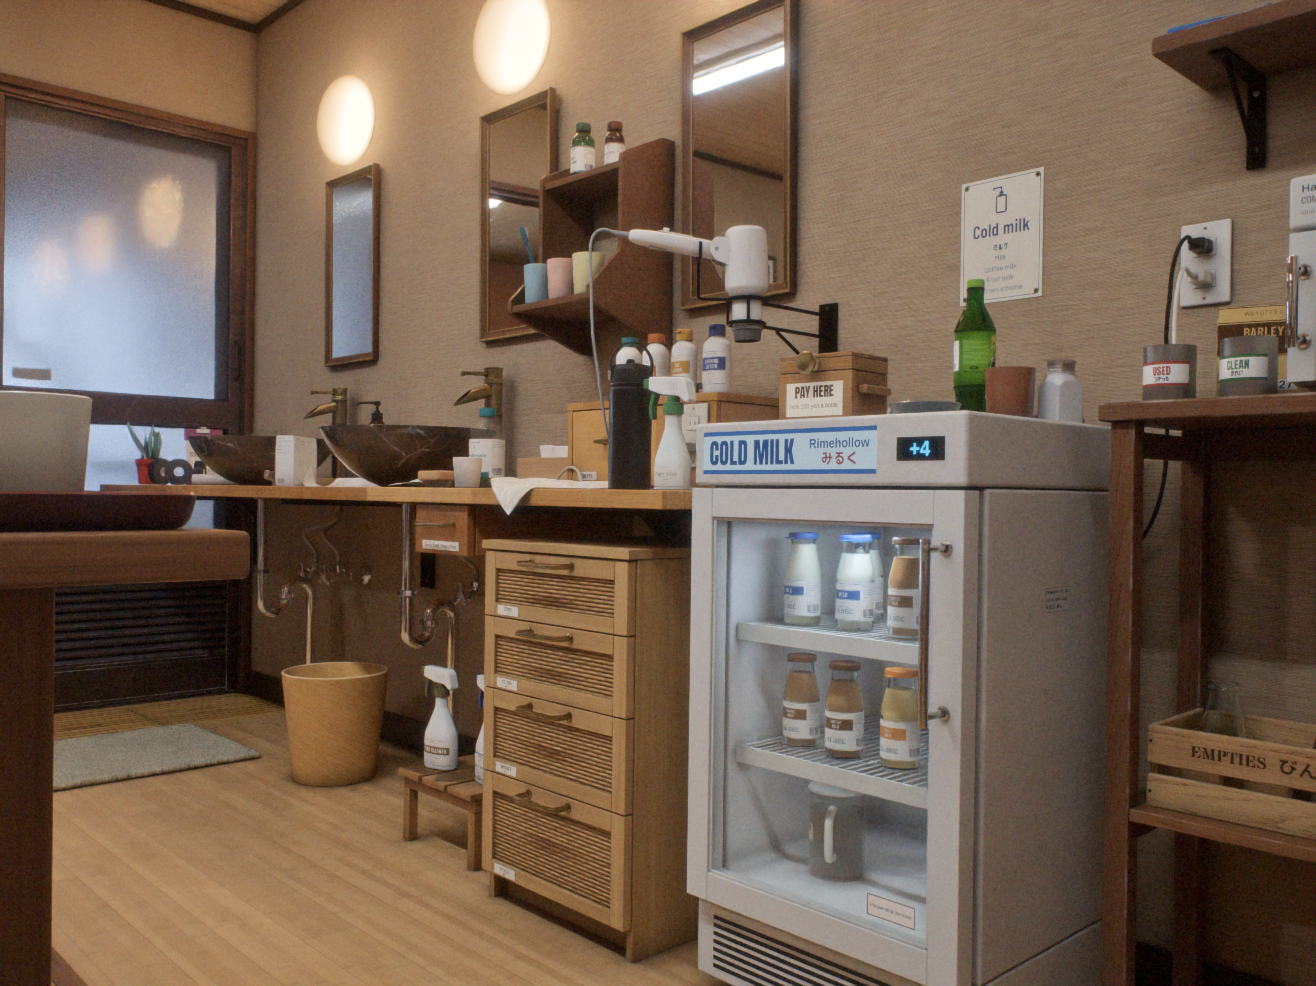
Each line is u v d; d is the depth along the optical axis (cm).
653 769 179.0
